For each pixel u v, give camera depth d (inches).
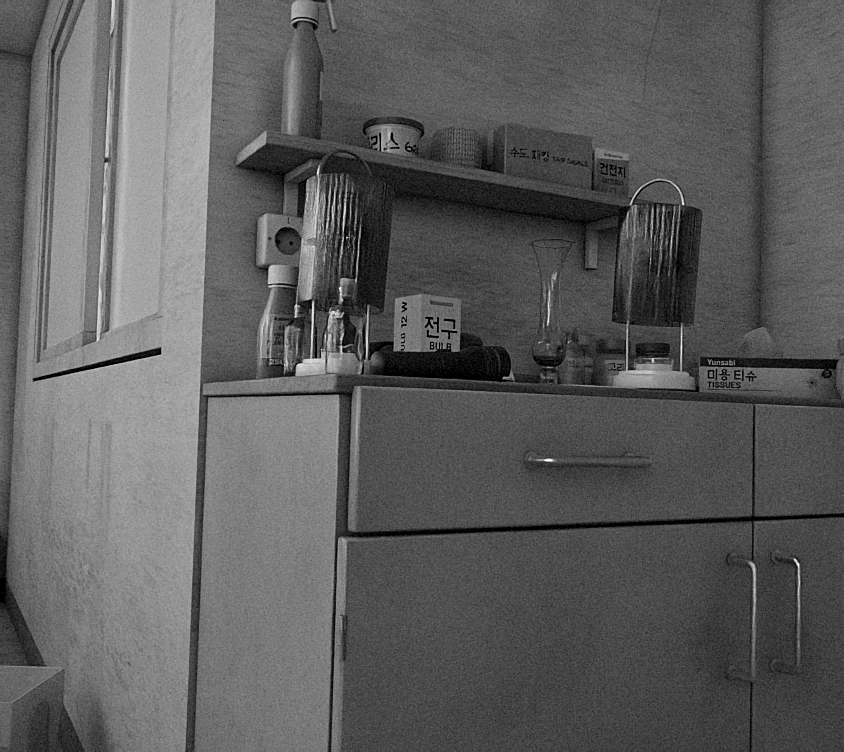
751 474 41.96
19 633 124.72
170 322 54.96
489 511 35.01
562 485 36.73
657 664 38.89
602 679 37.43
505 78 58.39
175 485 51.95
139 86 83.96
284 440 37.70
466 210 56.68
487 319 57.20
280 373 44.99
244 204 49.78
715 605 40.63
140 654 57.84
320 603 33.53
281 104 50.98
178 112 55.75
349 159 47.26
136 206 82.48
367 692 32.32
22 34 142.98
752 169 69.14
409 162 48.77
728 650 40.94
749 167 68.99
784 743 42.51
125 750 60.44
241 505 42.35
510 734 35.19
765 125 69.52
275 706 37.14
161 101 75.19
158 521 55.23
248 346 49.67
